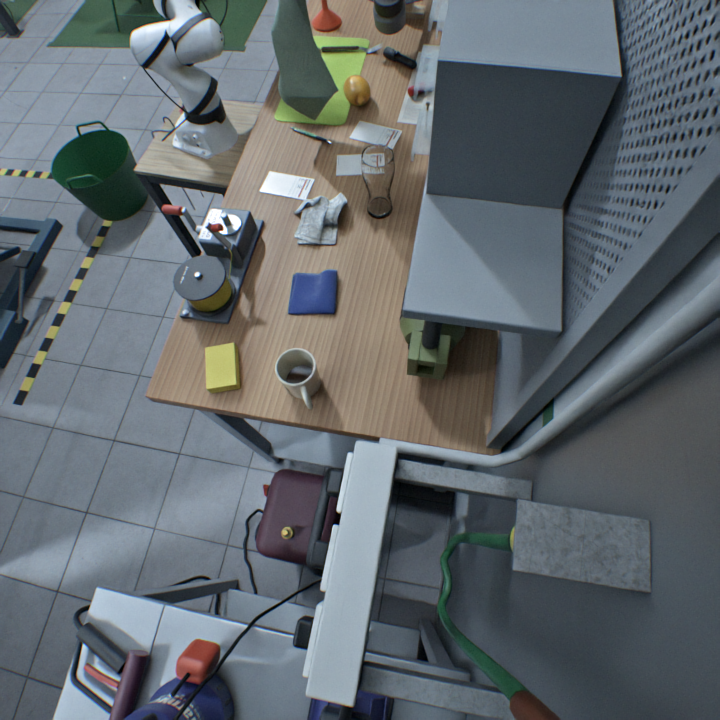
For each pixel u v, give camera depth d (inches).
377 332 40.05
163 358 40.09
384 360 38.94
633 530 12.59
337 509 24.19
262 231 45.27
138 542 67.27
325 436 65.50
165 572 65.36
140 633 34.71
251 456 71.88
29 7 131.22
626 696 12.09
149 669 33.64
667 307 14.03
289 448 65.05
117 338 81.80
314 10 60.62
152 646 34.35
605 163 17.95
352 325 40.46
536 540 12.64
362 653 21.14
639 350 12.99
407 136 49.65
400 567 64.22
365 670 21.95
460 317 20.42
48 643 61.96
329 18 57.68
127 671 32.35
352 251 43.71
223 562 65.61
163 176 58.30
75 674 33.04
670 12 13.41
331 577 22.54
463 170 21.47
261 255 44.08
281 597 63.35
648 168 13.86
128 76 113.20
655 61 14.20
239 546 66.41
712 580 9.63
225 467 71.31
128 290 85.97
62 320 83.96
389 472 24.52
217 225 37.65
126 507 69.46
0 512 69.91
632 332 16.29
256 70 110.92
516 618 24.00
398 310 40.84
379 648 54.85
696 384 11.52
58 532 68.31
